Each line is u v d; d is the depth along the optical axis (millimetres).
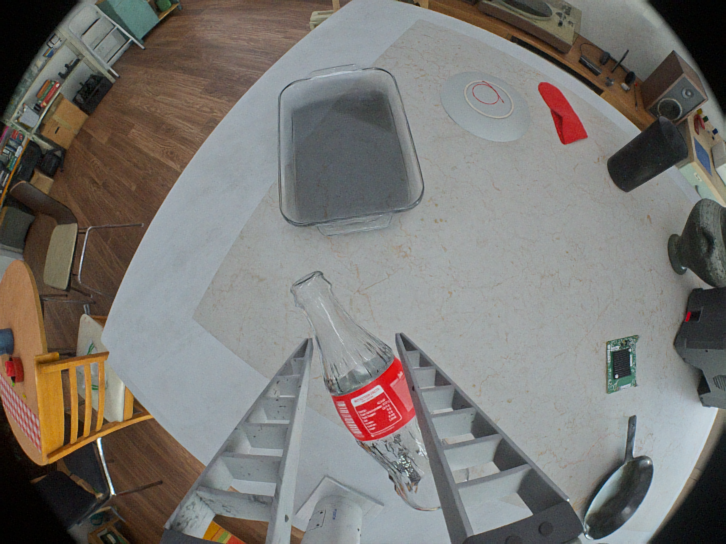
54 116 1337
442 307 457
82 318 866
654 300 422
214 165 535
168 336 482
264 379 458
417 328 454
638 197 461
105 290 1379
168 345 479
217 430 447
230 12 1777
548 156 489
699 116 506
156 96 1630
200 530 54
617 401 397
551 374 423
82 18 1089
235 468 77
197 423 450
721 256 253
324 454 431
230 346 469
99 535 892
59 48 940
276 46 1596
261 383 457
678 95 493
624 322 423
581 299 440
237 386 459
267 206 506
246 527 1098
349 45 572
